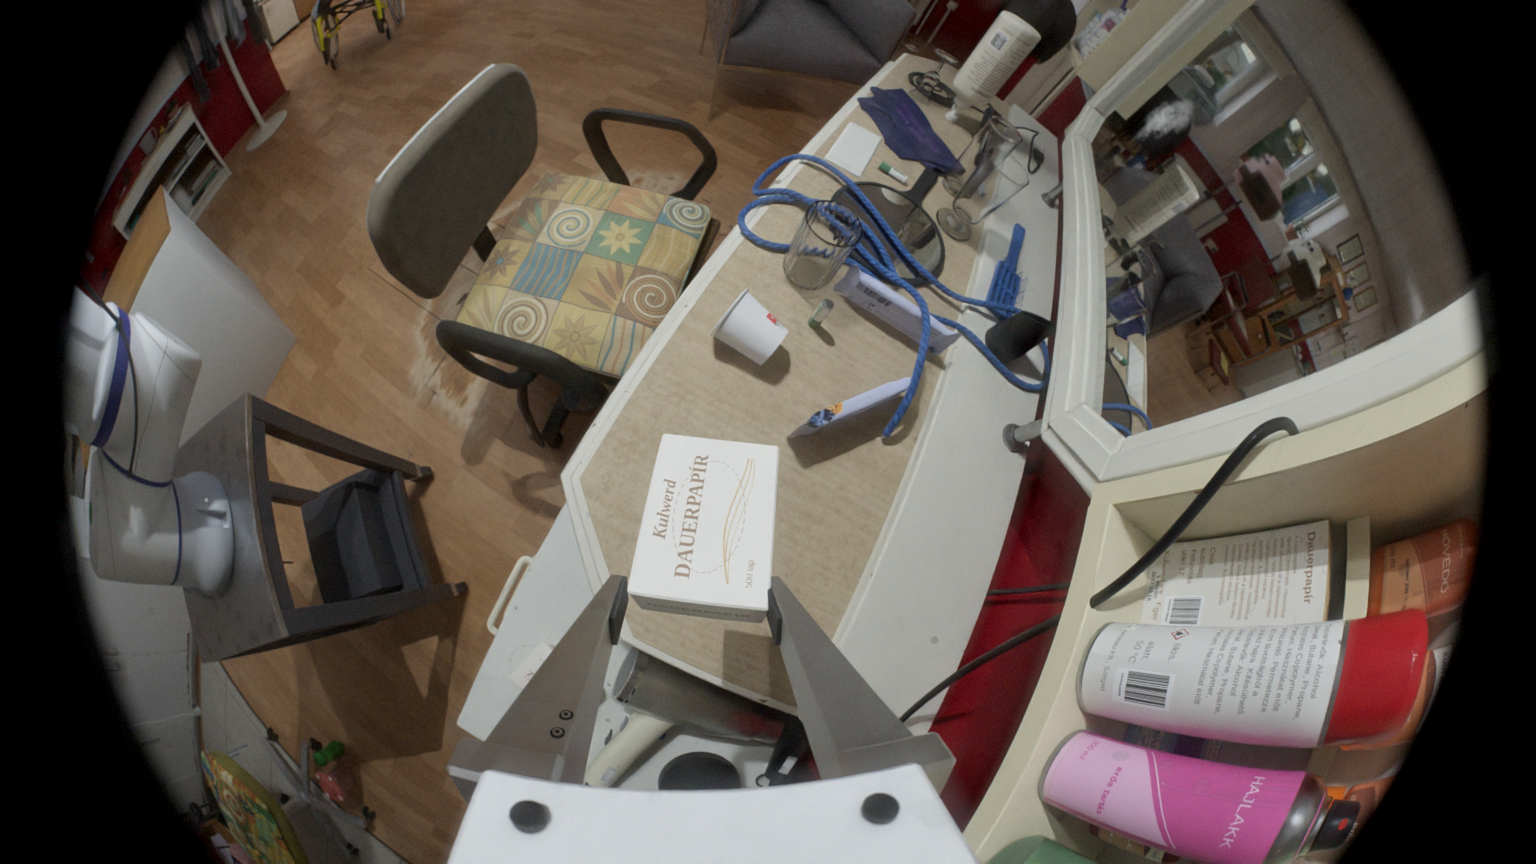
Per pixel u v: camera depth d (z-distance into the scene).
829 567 0.432
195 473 0.219
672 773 0.439
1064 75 1.577
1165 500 0.178
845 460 0.467
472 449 1.038
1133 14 0.349
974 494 0.484
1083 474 0.311
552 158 1.325
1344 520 0.083
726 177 1.487
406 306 1.061
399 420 0.986
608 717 0.457
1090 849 0.149
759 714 0.457
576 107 1.415
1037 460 0.534
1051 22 0.542
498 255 0.700
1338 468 0.075
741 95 1.651
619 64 1.544
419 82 1.253
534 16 1.541
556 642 0.467
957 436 0.497
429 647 0.861
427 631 0.872
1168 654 0.131
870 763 0.072
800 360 0.483
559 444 1.099
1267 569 0.123
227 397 0.620
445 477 0.997
